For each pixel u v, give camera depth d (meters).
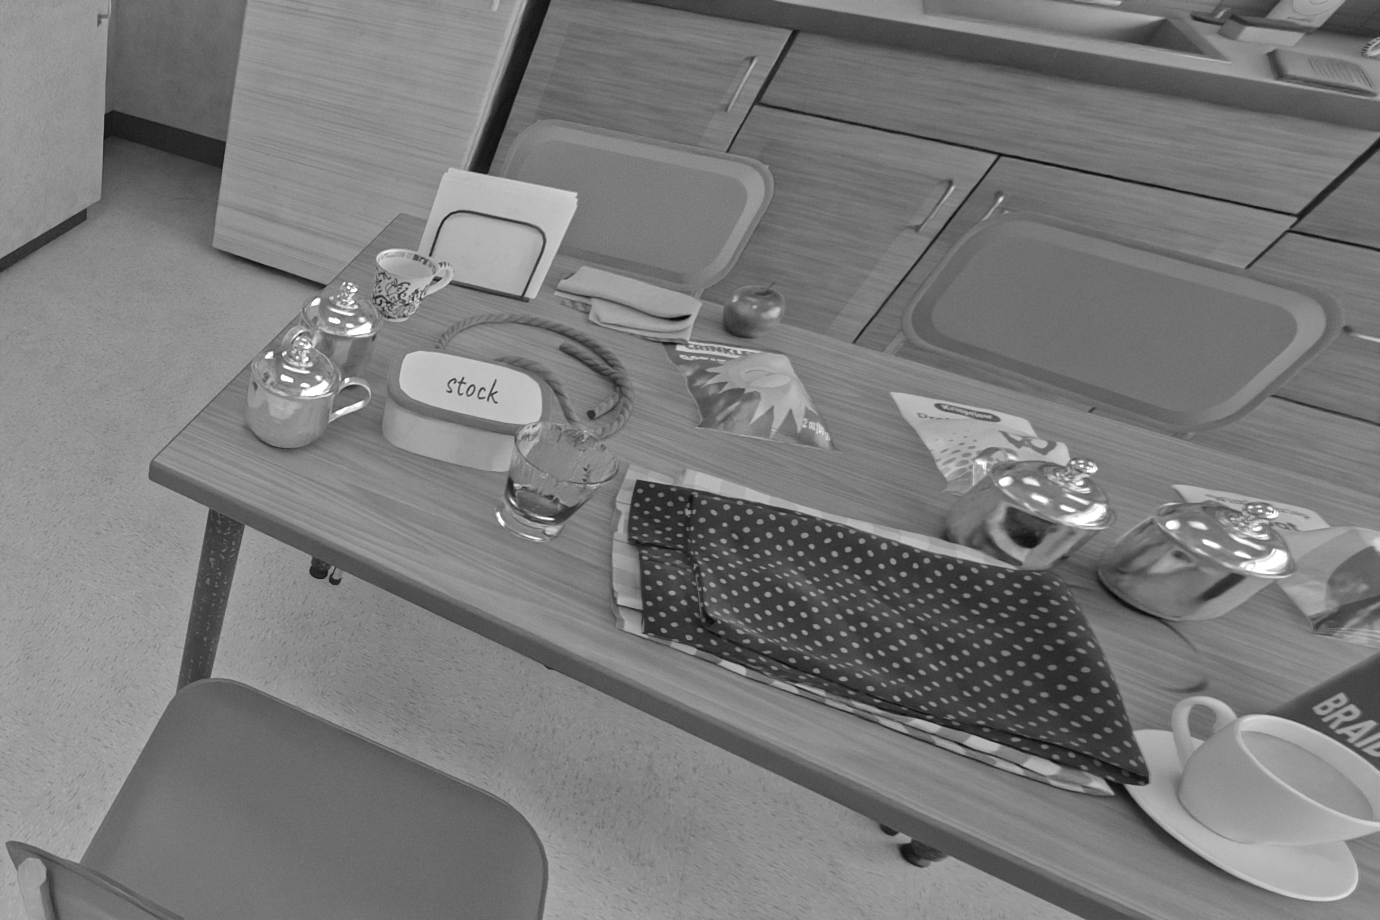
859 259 1.860
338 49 2.145
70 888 0.504
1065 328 1.241
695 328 1.083
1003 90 1.598
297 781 0.913
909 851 1.362
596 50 1.908
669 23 1.811
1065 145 1.594
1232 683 0.704
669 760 1.474
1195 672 0.711
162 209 2.972
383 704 1.531
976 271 1.278
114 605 1.670
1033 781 0.629
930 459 0.907
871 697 0.650
